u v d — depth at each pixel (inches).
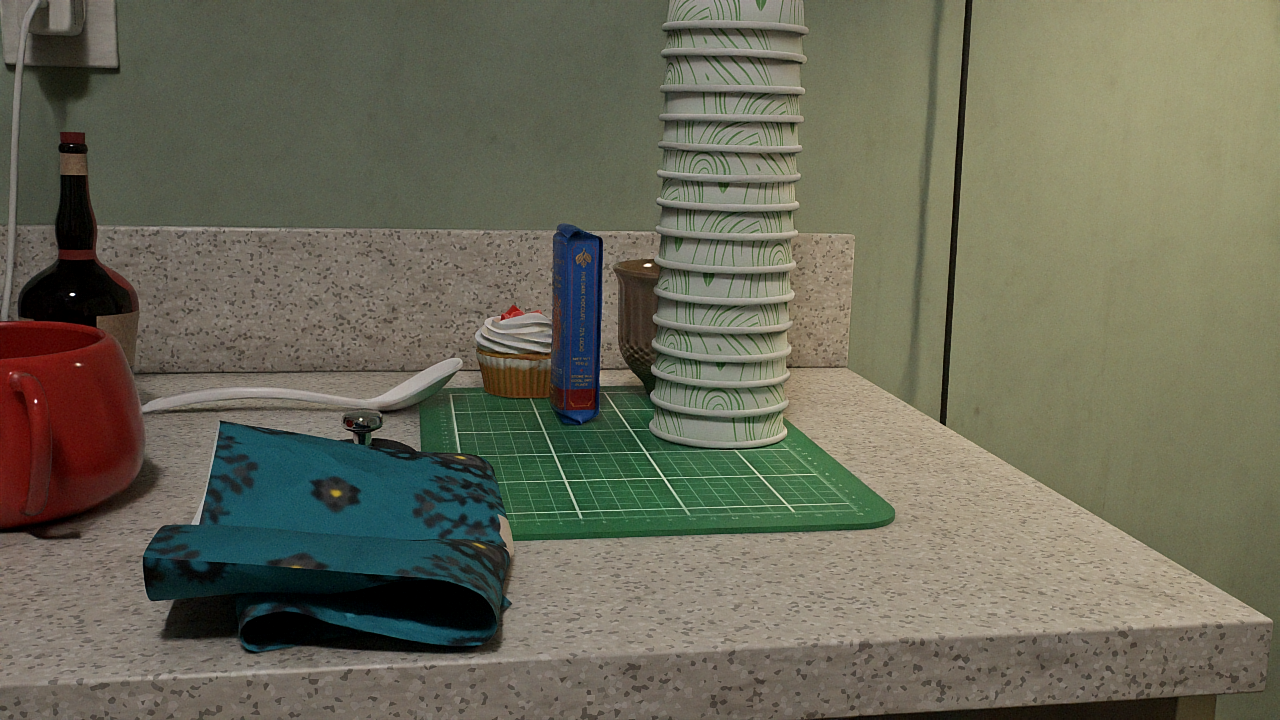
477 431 28.49
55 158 33.11
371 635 17.63
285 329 34.47
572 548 21.38
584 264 28.74
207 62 33.32
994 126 37.59
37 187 33.16
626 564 20.69
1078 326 39.34
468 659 16.96
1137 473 40.72
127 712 16.21
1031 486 25.82
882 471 26.62
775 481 25.23
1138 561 21.53
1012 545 22.17
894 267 37.88
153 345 33.93
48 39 32.33
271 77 33.68
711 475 25.53
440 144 34.80
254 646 17.01
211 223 34.12
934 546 22.00
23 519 21.24
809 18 35.97
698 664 17.53
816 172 36.88
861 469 26.72
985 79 37.26
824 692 17.97
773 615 18.75
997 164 37.84
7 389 20.80
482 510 21.23
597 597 19.25
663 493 24.22
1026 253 38.56
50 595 18.73
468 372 35.44
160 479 24.62
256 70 33.58
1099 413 40.06
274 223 34.41
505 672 17.04
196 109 33.50
